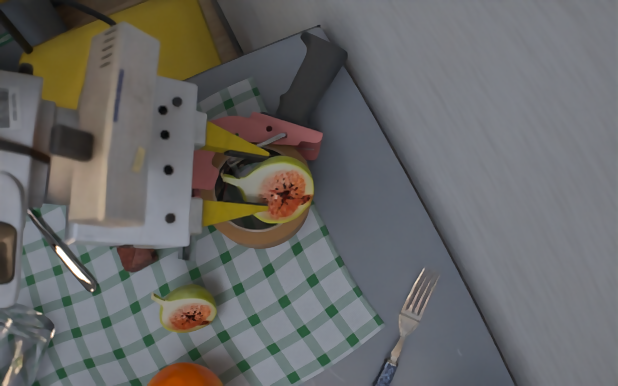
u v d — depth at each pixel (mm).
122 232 224
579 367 296
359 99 472
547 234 278
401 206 446
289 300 416
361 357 407
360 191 447
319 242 431
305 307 415
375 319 415
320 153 455
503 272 360
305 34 436
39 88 204
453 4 265
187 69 756
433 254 435
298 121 412
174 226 242
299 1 551
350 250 432
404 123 425
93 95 179
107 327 399
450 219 420
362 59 449
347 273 425
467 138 327
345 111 468
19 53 1016
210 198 380
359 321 414
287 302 416
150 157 240
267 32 807
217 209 287
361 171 452
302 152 447
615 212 209
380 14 365
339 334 410
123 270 413
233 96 464
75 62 745
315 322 412
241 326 408
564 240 262
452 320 420
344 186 447
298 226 384
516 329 378
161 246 257
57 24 1166
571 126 216
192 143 256
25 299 399
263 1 727
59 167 213
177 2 792
